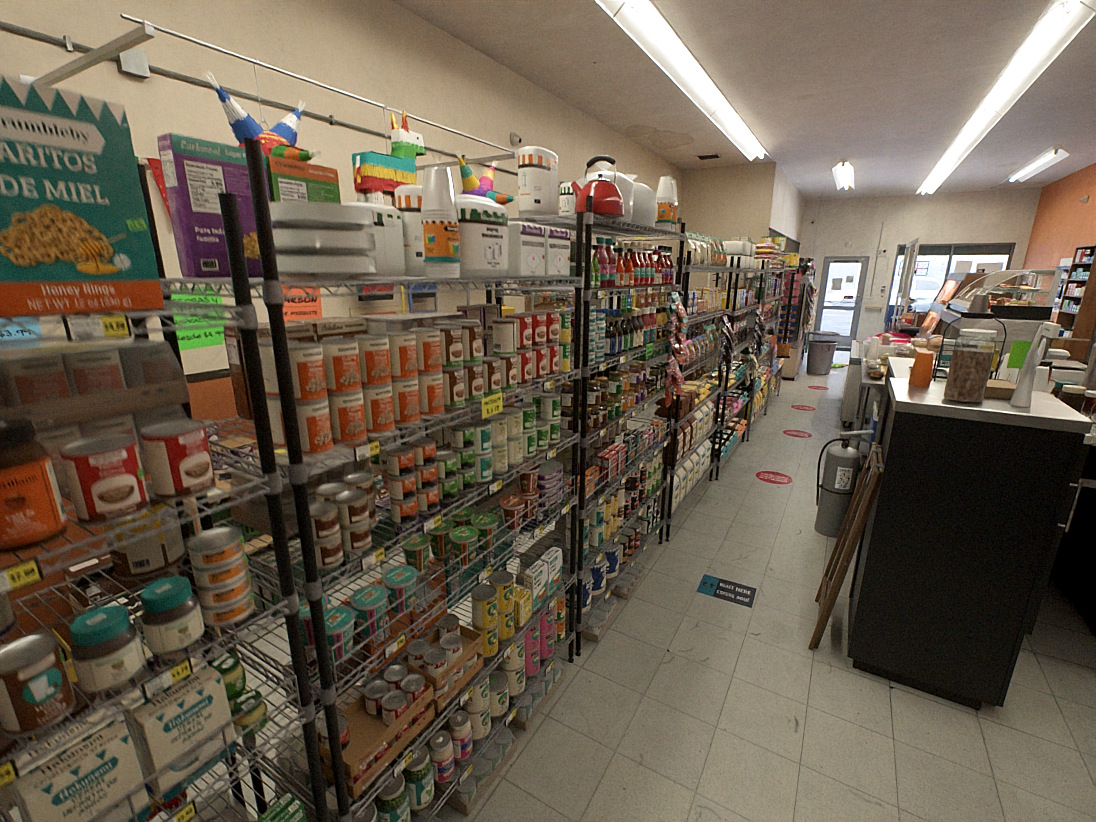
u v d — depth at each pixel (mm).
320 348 1007
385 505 1710
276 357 925
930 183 9018
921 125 5883
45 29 1943
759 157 7577
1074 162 7766
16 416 774
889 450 2029
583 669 2295
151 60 2233
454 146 3896
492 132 4252
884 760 1876
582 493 2152
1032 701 2140
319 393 1013
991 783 1794
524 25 3553
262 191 854
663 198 2601
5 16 1852
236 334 1210
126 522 1028
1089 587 2601
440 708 1518
